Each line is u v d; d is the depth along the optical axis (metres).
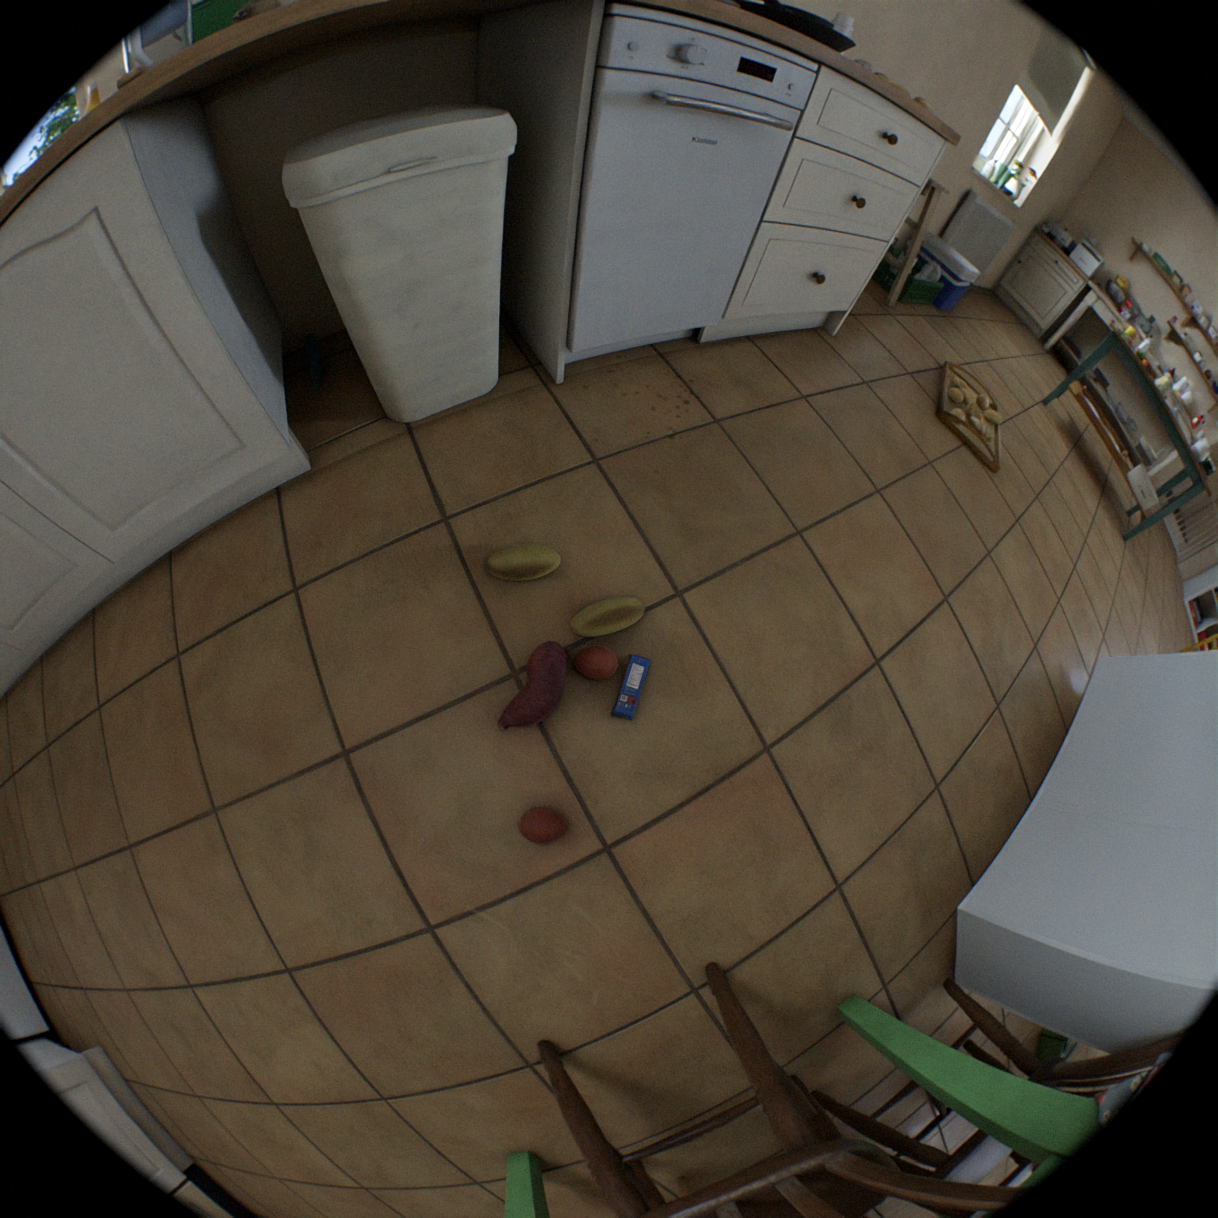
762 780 0.733
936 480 1.076
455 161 0.409
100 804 0.503
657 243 0.692
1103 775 0.530
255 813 0.598
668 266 0.760
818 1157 0.152
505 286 0.987
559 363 0.931
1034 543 1.083
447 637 0.761
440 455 0.890
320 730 0.673
